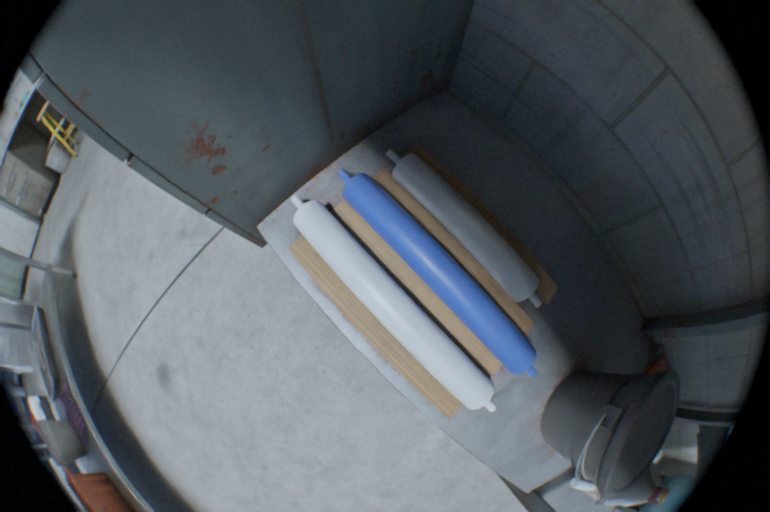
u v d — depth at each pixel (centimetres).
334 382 56.6
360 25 24.8
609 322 40.4
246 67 20.0
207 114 20.9
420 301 41.3
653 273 35.0
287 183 43.5
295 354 58.3
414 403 37.9
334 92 33.4
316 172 48.0
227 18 13.4
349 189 41.4
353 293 41.6
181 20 10.1
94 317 56.6
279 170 38.9
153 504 31.8
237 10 13.4
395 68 37.6
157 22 8.4
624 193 34.6
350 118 41.7
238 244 65.5
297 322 60.4
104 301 58.9
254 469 48.0
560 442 27.0
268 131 30.4
